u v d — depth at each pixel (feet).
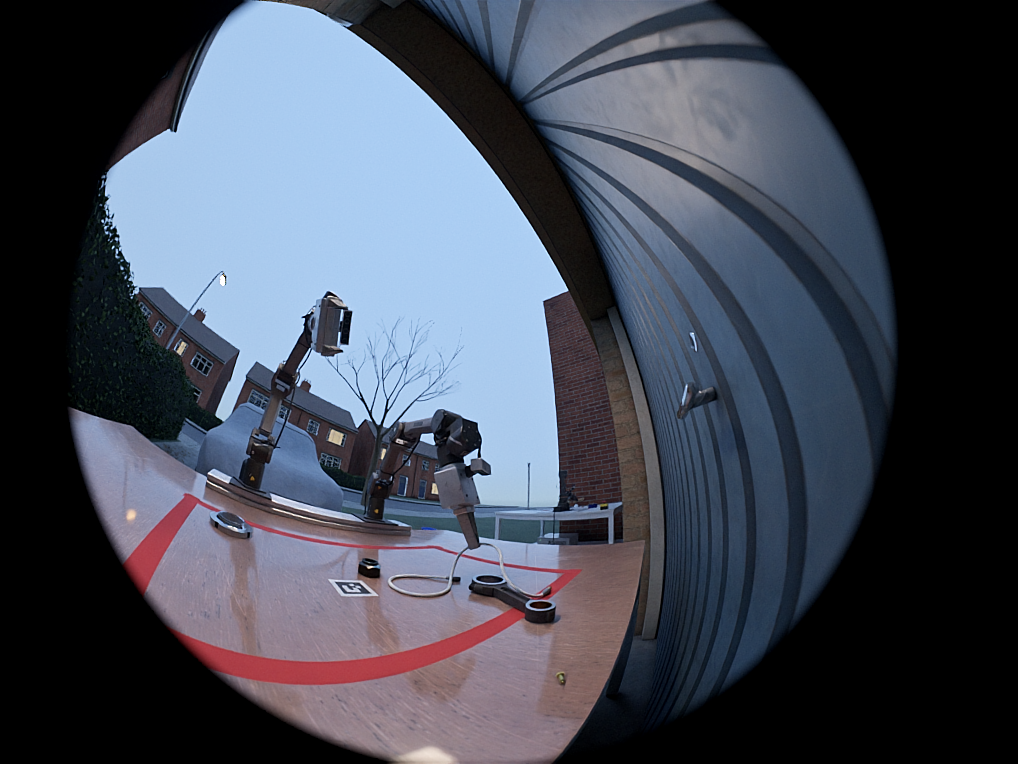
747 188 0.173
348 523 1.842
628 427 3.760
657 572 1.877
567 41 0.263
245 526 0.664
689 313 0.737
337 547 1.191
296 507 1.505
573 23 0.165
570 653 0.296
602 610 0.548
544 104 1.096
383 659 0.237
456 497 1.303
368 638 0.324
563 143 1.489
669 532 1.918
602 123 0.574
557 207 3.367
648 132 0.353
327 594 0.517
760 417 0.290
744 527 0.270
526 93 1.277
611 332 4.976
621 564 1.113
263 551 0.588
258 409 6.711
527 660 0.295
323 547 1.078
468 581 1.083
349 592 0.612
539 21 0.234
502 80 1.674
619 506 5.922
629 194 0.864
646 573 2.071
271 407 1.847
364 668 0.170
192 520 0.339
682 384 1.095
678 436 1.391
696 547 0.713
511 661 0.296
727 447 0.496
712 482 0.630
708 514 0.637
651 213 0.726
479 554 1.833
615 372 4.474
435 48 1.338
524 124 2.317
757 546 0.165
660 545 2.139
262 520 0.990
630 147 0.538
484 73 1.701
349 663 0.169
